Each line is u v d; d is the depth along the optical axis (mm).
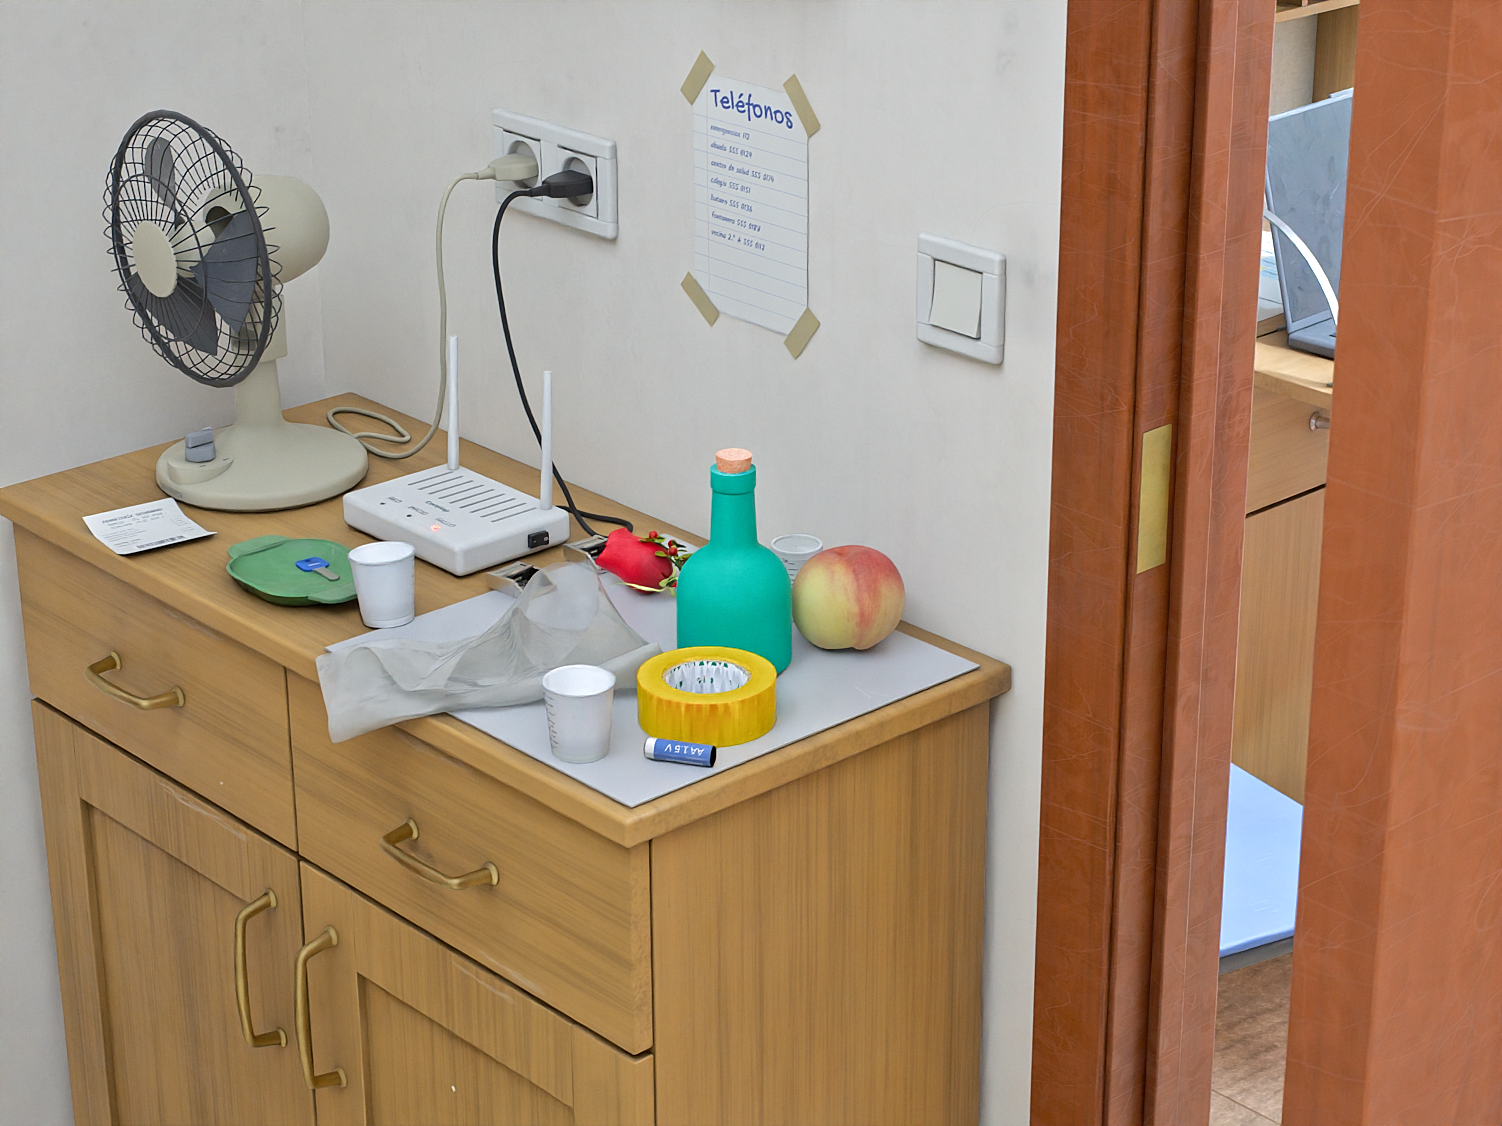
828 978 2279
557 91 2537
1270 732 3524
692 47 2397
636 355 2551
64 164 2662
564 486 2541
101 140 2680
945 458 2306
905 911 2317
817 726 2203
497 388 2710
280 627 2376
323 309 2885
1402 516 965
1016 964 2396
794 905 2230
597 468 2632
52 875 2785
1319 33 3724
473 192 2661
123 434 2780
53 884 2788
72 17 2627
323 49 2773
